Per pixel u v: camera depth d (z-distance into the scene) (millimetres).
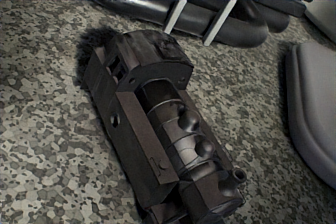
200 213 119
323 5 383
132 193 153
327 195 208
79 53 201
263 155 208
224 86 240
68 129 162
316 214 193
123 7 197
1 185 131
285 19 300
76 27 216
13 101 160
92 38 216
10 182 133
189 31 217
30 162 143
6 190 131
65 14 221
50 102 168
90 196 144
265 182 193
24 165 141
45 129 157
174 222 134
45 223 129
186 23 210
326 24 382
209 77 240
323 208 198
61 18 216
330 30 381
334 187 209
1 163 137
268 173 199
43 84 174
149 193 129
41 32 200
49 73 181
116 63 151
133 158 136
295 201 193
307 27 398
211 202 118
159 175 123
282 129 235
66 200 138
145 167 130
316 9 390
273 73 284
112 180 154
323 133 211
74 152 155
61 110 168
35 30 199
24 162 142
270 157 210
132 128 135
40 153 148
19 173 138
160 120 138
